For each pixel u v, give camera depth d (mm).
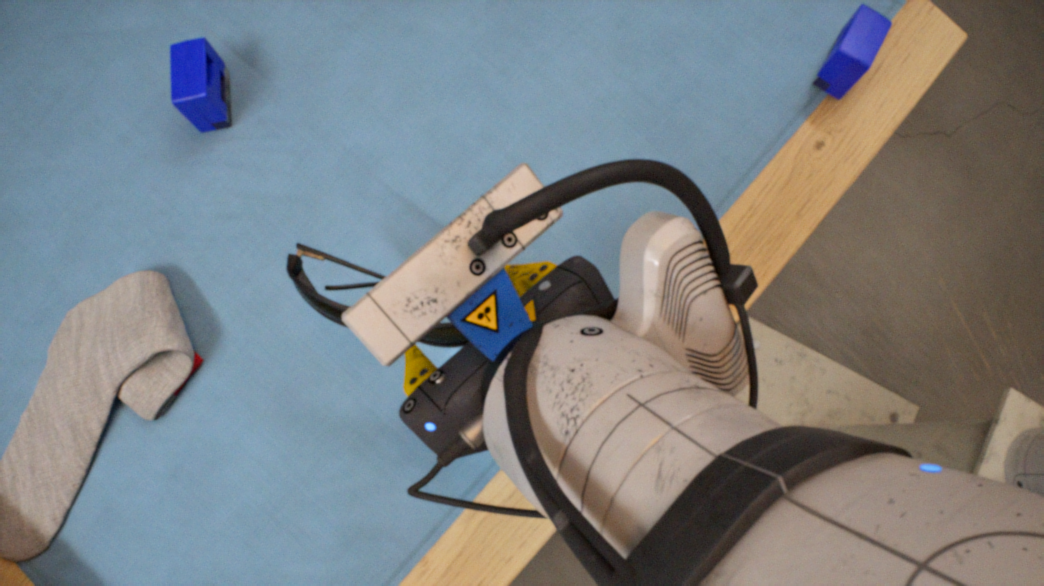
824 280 1335
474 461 456
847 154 470
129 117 472
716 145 469
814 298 1333
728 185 467
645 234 215
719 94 472
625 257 223
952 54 476
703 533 131
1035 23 1375
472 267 225
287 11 477
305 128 471
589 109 471
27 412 451
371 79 473
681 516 140
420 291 223
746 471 136
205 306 463
